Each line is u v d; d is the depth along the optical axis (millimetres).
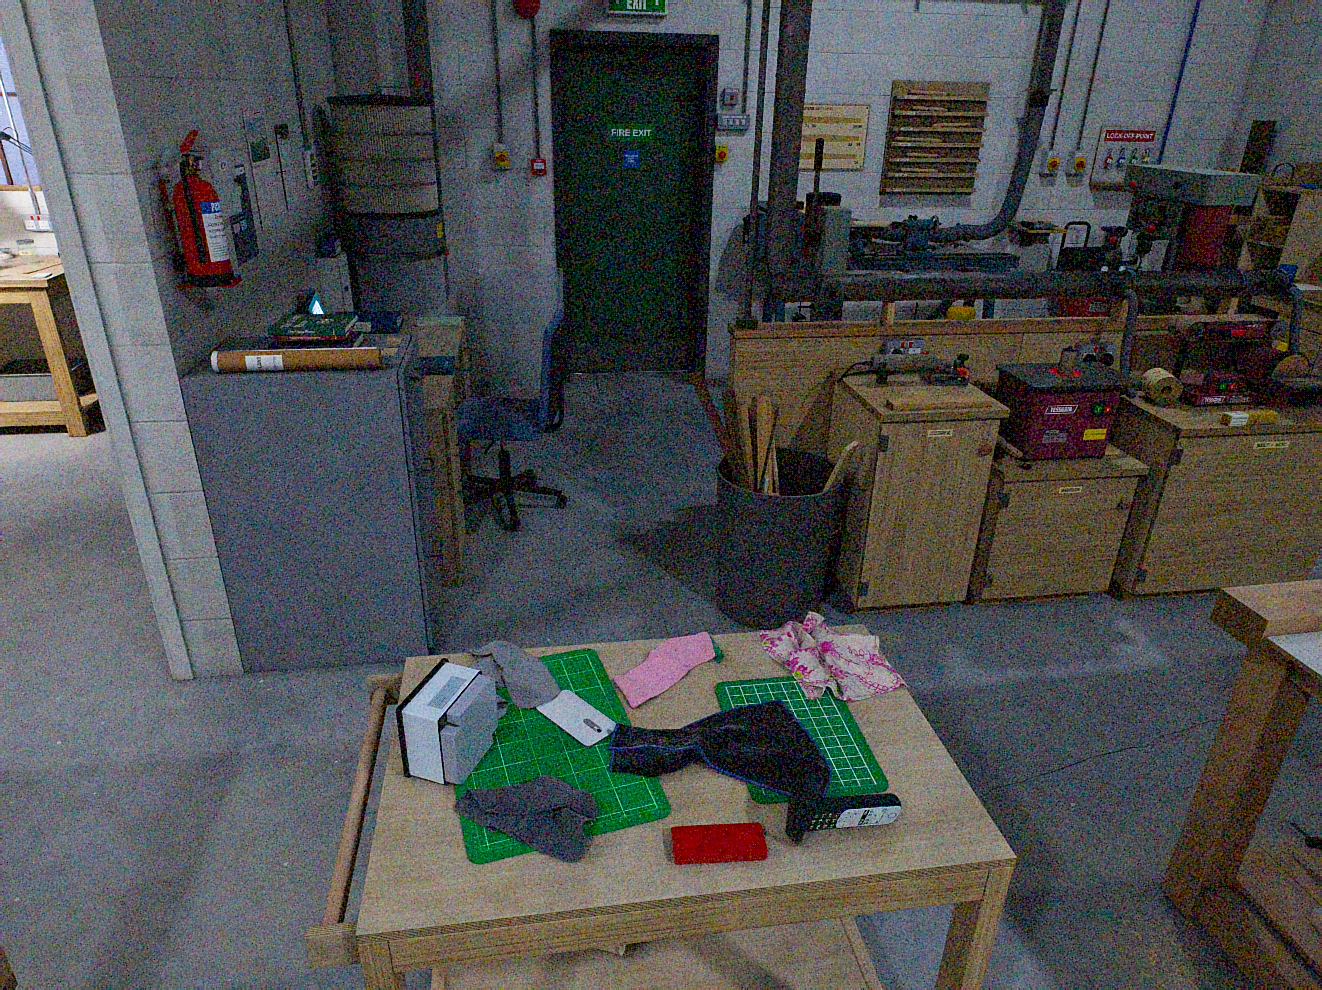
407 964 1133
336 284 4279
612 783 1342
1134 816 2408
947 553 3179
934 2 5220
